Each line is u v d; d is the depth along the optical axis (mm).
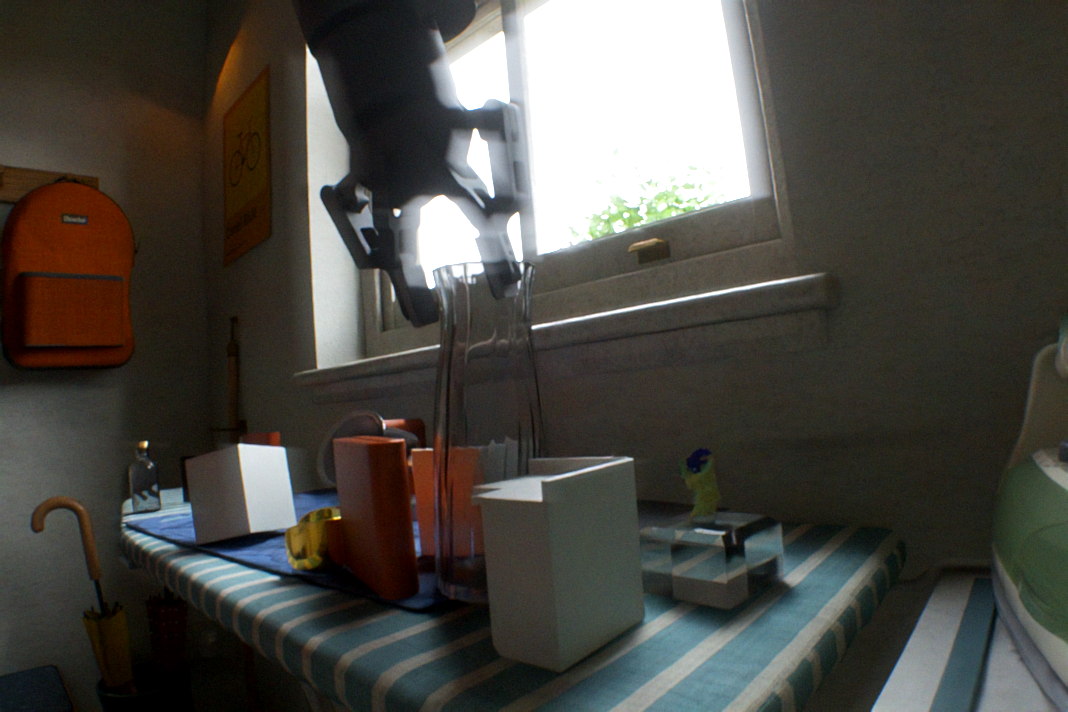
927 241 453
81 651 1273
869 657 488
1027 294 405
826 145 504
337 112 325
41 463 1262
